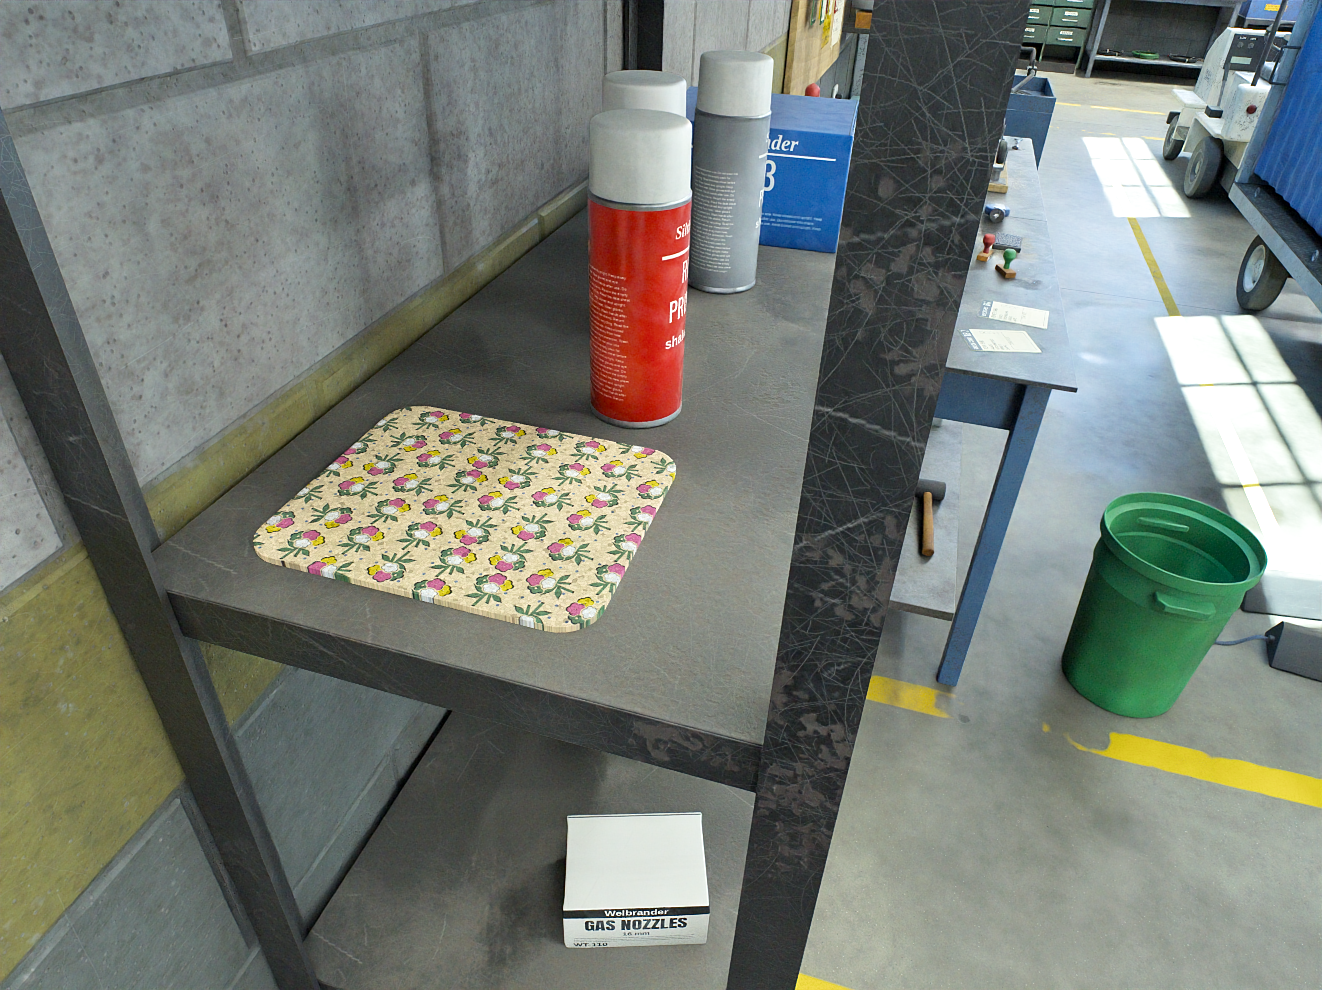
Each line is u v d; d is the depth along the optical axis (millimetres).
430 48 679
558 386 668
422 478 554
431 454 577
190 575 478
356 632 447
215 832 598
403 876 783
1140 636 2060
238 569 483
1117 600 2071
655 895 714
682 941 738
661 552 509
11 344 388
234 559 490
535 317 769
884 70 231
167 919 579
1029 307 2059
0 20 367
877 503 304
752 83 726
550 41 878
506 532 512
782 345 741
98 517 440
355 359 662
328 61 571
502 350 714
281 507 531
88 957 518
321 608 461
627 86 623
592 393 628
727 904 773
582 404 647
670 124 524
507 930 747
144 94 447
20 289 368
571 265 874
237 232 523
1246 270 4490
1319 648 2333
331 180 596
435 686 445
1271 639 2399
